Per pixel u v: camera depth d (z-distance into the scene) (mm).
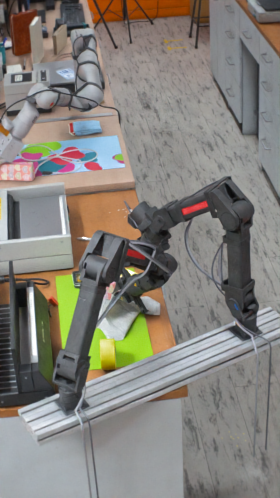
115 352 2691
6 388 2495
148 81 6889
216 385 3961
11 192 3295
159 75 6983
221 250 2553
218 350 2616
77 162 3656
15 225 3172
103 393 2480
